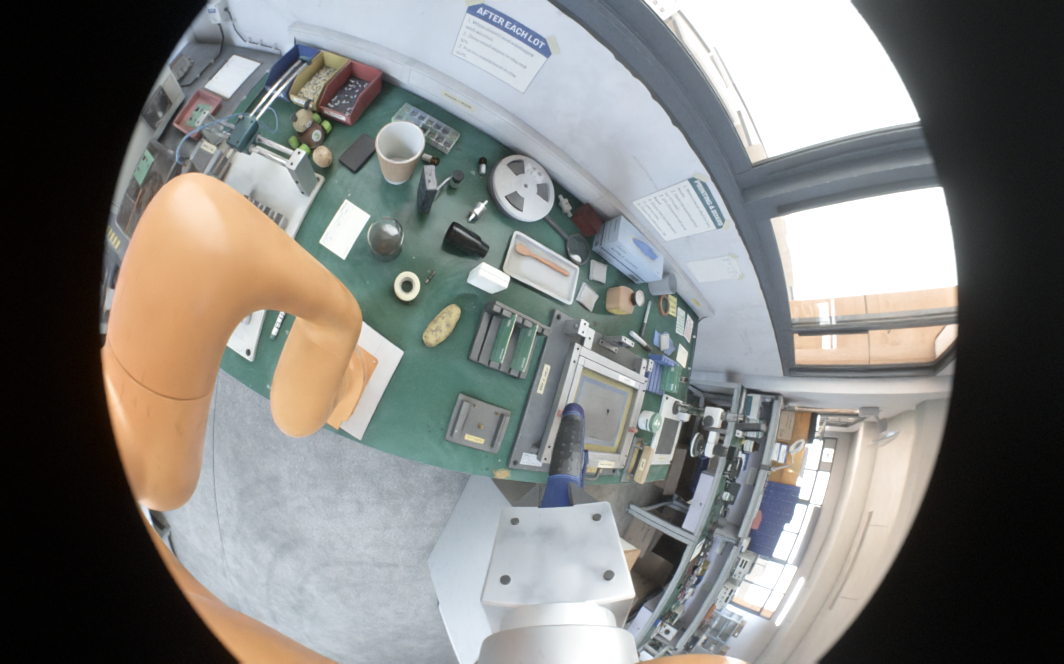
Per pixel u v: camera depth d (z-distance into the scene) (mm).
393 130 409
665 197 616
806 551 1997
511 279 632
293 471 796
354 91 406
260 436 720
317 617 585
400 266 502
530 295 656
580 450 257
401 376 493
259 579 441
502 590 88
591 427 671
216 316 53
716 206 548
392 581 953
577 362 630
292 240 118
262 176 312
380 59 382
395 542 1019
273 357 348
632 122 456
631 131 479
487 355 572
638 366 770
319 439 904
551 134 573
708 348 1542
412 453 490
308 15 215
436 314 538
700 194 544
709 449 743
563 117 512
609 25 273
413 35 347
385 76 461
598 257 785
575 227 744
